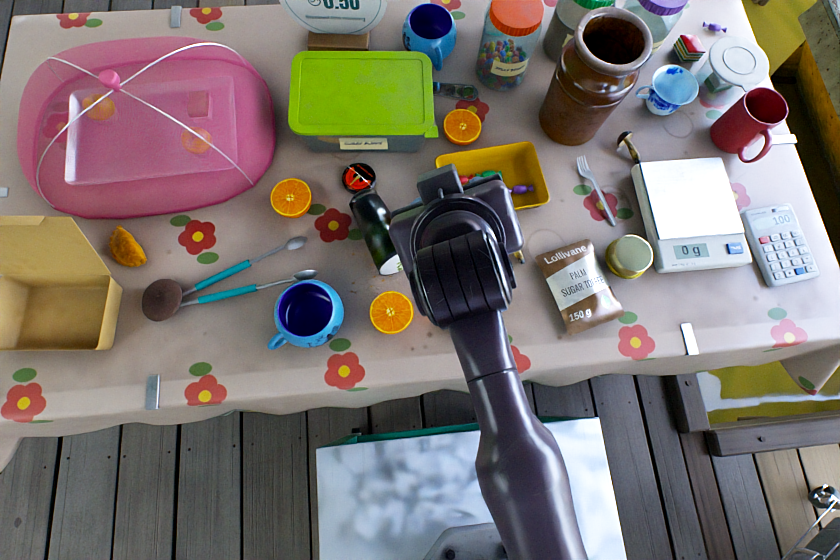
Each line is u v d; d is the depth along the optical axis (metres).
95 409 0.730
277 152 0.872
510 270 0.258
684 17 1.007
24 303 0.769
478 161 0.876
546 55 0.963
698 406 1.493
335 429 1.471
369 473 0.856
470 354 0.256
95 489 1.395
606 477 0.872
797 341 0.813
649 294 0.824
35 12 1.871
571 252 0.822
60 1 1.891
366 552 0.820
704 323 0.813
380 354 0.774
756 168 0.908
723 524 1.441
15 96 0.882
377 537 0.827
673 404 1.536
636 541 1.418
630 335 0.802
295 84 0.810
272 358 0.764
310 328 0.774
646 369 0.918
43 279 0.751
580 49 0.711
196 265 0.803
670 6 0.812
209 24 0.948
